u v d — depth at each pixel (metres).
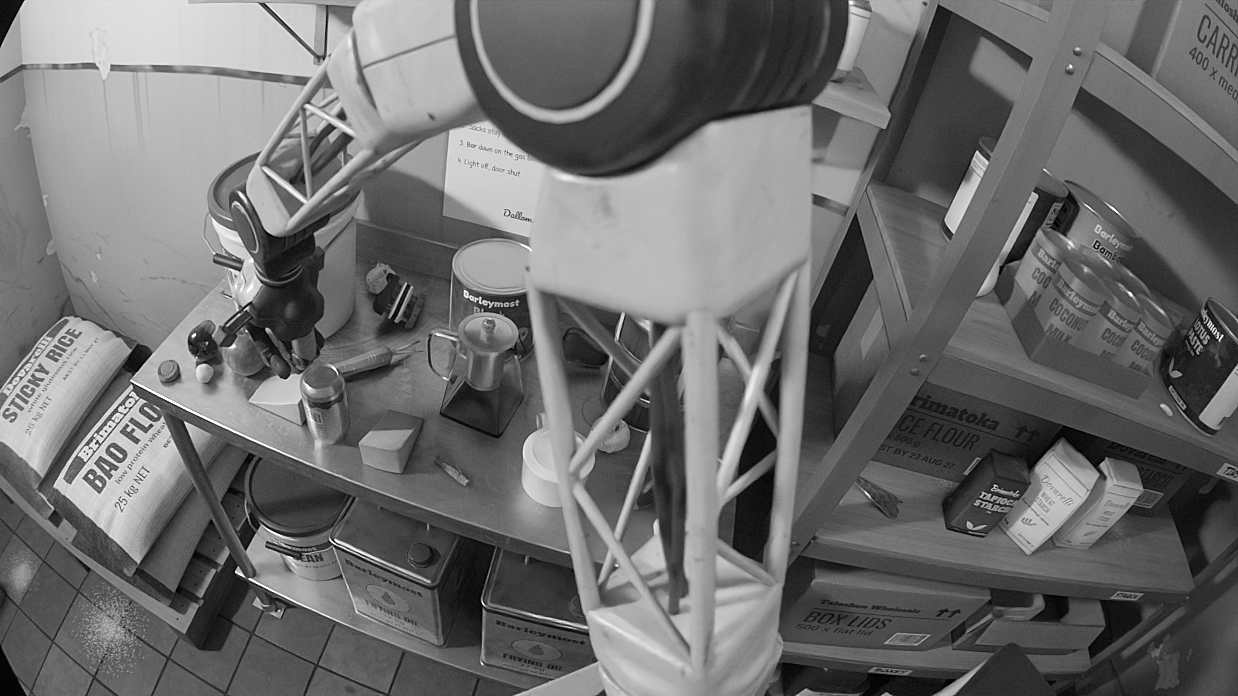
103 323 1.573
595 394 1.046
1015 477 0.804
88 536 1.017
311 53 0.917
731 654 0.305
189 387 0.834
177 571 1.179
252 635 1.306
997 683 0.299
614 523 0.866
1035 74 0.438
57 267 1.430
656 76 0.161
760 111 0.204
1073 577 0.856
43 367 1.227
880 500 0.902
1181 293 0.928
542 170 1.044
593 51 0.167
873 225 0.839
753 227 0.207
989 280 0.674
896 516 0.886
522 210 1.098
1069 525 0.877
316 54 0.931
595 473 0.925
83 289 1.490
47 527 1.125
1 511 1.151
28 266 1.272
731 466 0.251
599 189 0.202
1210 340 0.606
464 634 1.321
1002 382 0.628
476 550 1.500
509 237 1.140
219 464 1.412
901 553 0.848
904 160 0.924
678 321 0.206
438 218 1.136
